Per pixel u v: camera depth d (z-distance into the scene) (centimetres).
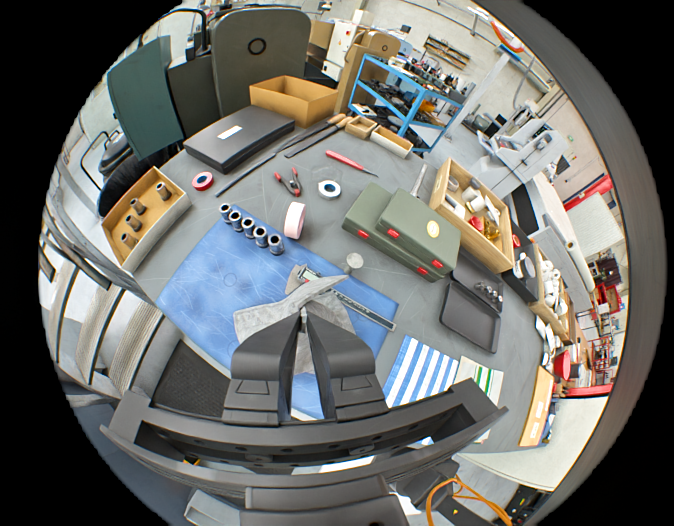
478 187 53.8
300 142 47.3
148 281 23.8
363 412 5.1
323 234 38.3
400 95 162.3
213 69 35.3
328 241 38.0
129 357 50.0
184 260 27.6
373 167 51.2
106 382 32.7
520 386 39.3
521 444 30.6
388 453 33.3
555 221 143.1
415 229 34.7
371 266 38.7
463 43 223.0
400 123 189.2
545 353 44.9
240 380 5.3
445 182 46.4
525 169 145.3
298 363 20.9
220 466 58.3
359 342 7.8
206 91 44.6
